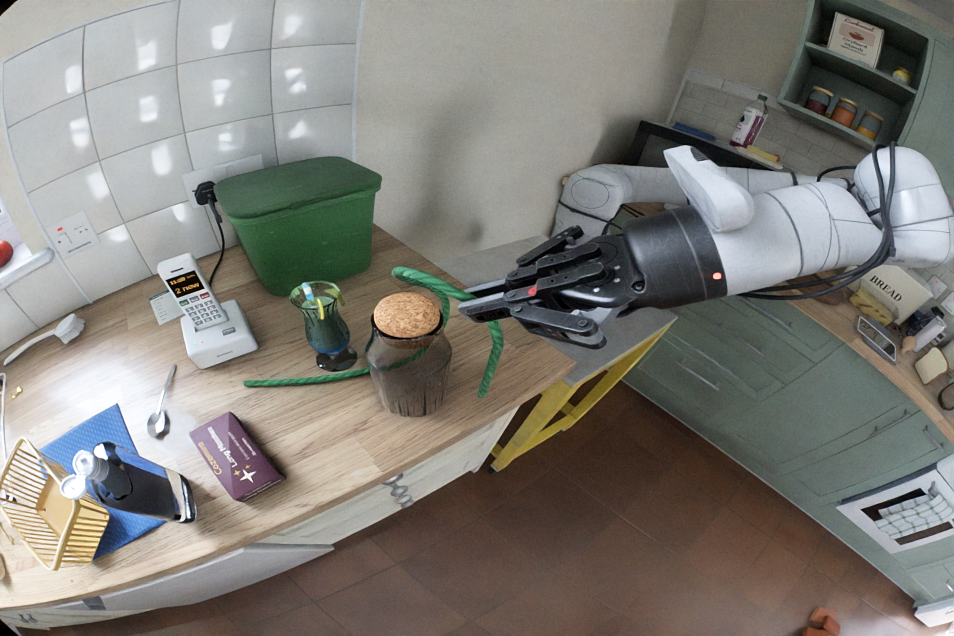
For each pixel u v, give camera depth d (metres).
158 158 0.384
